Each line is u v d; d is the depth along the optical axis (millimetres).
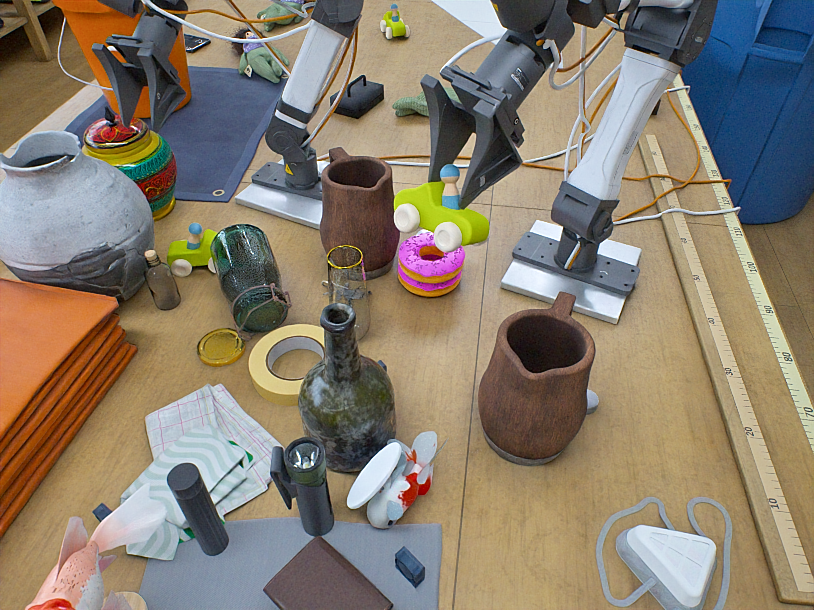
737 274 1005
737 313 938
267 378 808
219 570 649
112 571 649
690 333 907
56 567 519
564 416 666
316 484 606
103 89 1348
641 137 1312
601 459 751
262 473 727
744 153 1963
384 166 915
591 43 1728
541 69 596
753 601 630
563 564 657
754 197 2055
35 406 702
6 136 2573
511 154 614
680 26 754
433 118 621
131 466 740
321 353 860
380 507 661
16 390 691
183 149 1286
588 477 733
